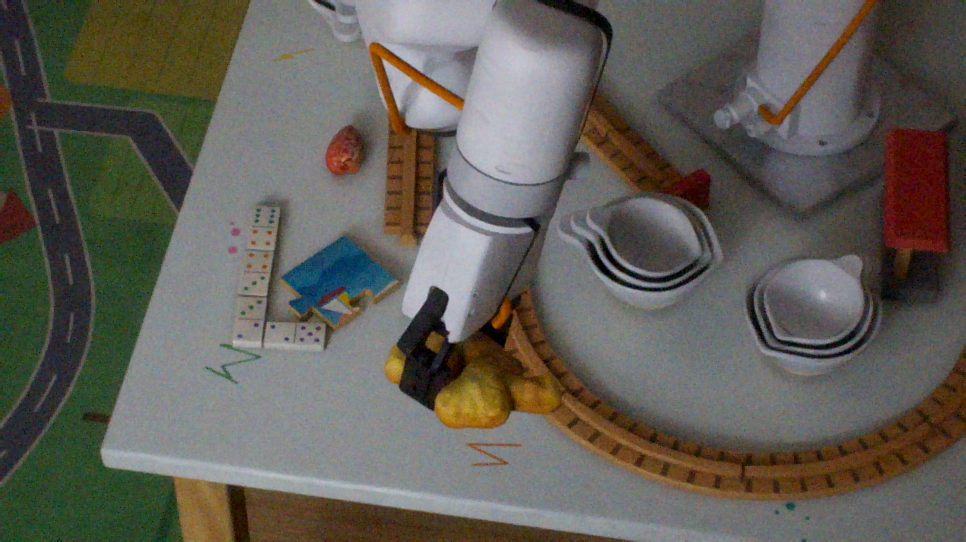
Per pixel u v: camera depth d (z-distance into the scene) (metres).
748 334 1.919
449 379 1.639
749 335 1.918
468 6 1.502
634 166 2.024
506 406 1.613
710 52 2.126
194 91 2.896
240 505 1.988
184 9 2.988
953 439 1.843
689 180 1.974
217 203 2.006
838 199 2.014
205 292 1.943
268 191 2.015
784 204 2.000
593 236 1.898
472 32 1.516
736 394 1.880
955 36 2.142
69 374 2.615
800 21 1.938
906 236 1.884
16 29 2.963
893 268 1.944
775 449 1.846
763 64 2.011
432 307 1.567
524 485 1.822
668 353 1.906
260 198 2.010
